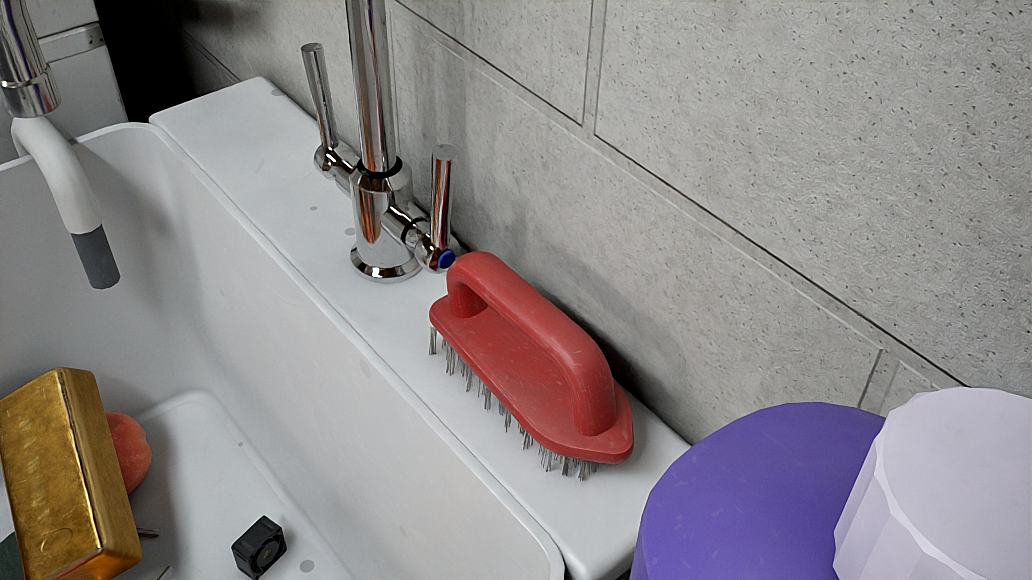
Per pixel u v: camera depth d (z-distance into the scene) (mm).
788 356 499
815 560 289
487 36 589
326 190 766
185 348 979
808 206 445
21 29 448
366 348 646
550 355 542
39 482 813
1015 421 263
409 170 659
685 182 504
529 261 665
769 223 469
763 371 520
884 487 248
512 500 563
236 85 873
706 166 487
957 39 354
